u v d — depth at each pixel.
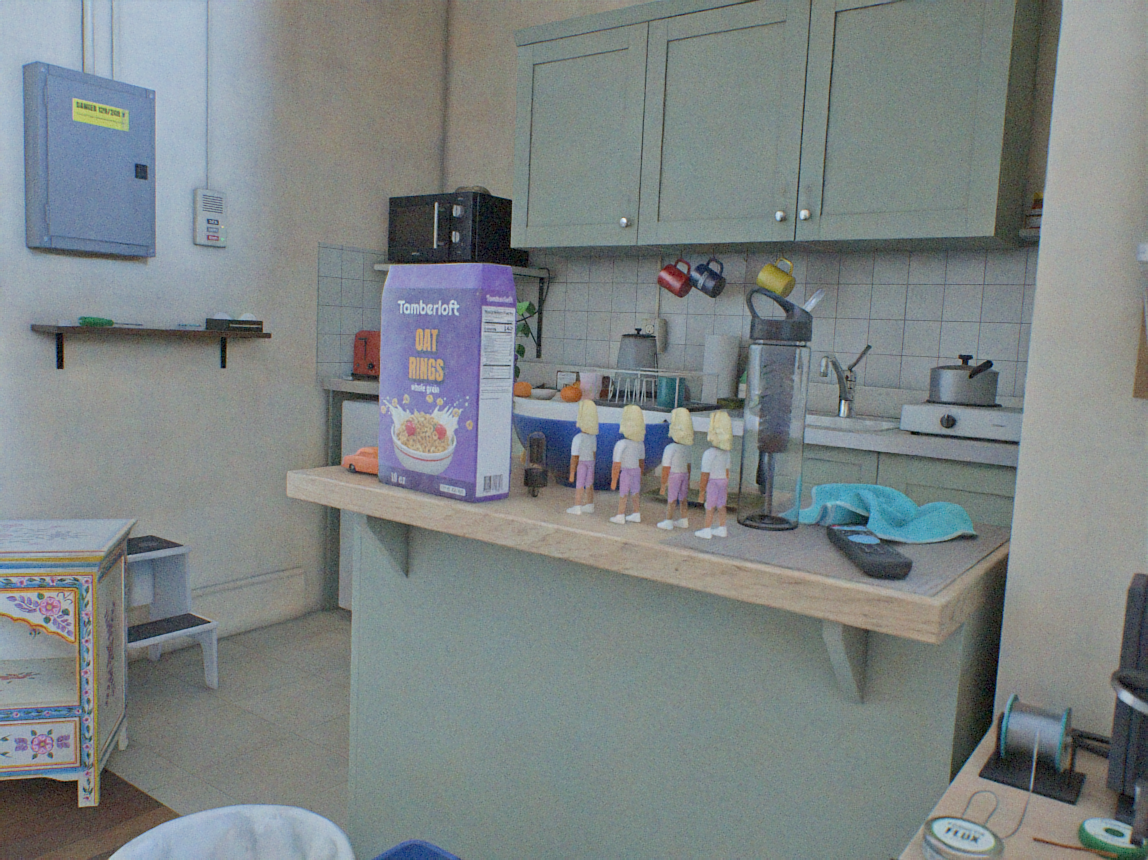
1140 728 0.672
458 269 1.122
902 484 2.226
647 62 2.902
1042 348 0.862
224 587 3.218
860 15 2.505
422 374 1.168
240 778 2.240
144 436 2.940
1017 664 0.890
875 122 2.497
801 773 0.967
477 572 1.230
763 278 2.823
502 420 1.143
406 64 3.665
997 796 0.711
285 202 3.276
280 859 1.226
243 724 2.539
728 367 3.014
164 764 2.293
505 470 1.157
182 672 2.889
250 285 3.195
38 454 2.684
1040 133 2.537
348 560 3.444
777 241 2.687
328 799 2.160
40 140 2.522
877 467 2.264
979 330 2.658
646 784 1.086
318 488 1.263
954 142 2.380
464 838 1.274
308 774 2.275
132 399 2.896
